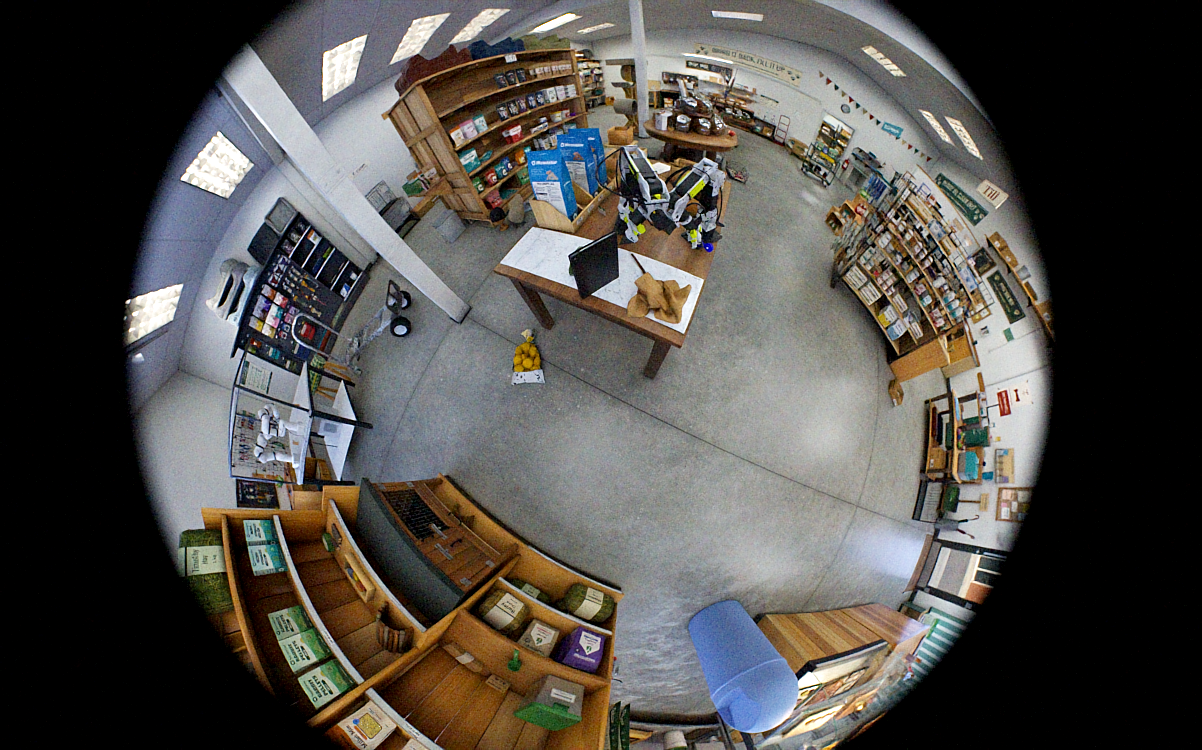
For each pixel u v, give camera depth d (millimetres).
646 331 856
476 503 1305
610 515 1215
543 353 1657
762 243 1783
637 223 754
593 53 2852
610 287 930
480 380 1652
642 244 1001
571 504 1270
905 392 824
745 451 1219
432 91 740
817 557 672
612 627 610
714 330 1541
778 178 2322
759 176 2323
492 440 1479
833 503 841
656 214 661
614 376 1530
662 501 1203
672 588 930
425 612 386
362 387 1857
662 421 1385
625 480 1287
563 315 1744
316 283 1795
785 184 2246
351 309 2523
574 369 1584
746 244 1794
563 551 1148
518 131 1730
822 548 694
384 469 1473
